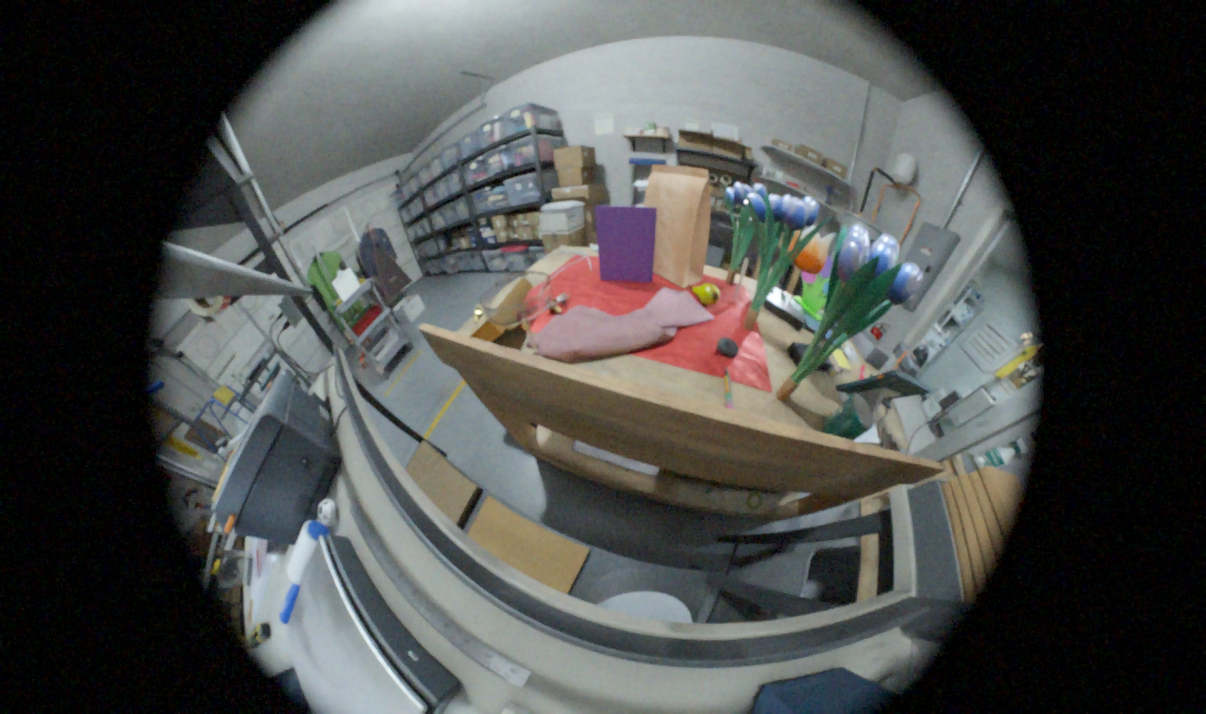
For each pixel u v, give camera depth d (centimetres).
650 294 53.0
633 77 70.1
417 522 10.9
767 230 24.4
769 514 53.2
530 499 90.8
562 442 86.6
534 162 139.1
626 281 58.1
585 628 7.0
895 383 10.4
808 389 30.1
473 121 130.9
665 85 70.0
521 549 56.5
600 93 95.2
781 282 186.1
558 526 81.8
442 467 75.0
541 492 93.3
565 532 79.8
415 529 9.8
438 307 229.6
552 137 132.6
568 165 145.8
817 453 16.8
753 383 33.0
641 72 62.5
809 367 23.2
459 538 13.3
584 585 48.8
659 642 5.7
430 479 70.5
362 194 129.5
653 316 44.3
